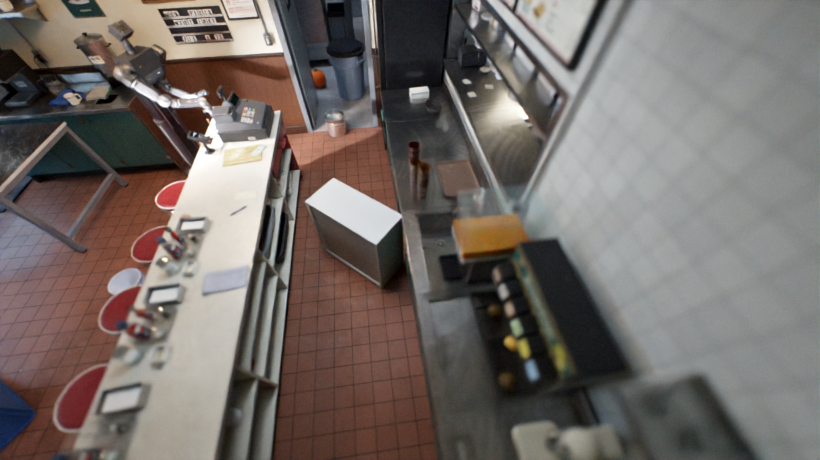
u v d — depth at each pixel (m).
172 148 3.666
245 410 1.798
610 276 1.165
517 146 2.164
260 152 2.587
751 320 0.726
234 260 1.946
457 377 1.505
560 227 1.452
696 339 0.863
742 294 0.739
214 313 1.734
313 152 3.999
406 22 2.703
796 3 0.593
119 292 2.098
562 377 1.102
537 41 1.468
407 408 2.227
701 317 0.842
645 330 1.033
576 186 1.303
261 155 2.563
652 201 0.952
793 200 0.629
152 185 3.659
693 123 0.806
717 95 0.744
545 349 1.188
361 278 2.874
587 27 1.098
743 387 0.759
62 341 2.548
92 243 3.152
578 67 1.210
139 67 2.483
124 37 2.338
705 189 0.795
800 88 0.601
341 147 4.055
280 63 3.481
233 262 1.937
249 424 1.755
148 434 1.389
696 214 0.824
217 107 2.529
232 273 1.879
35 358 2.468
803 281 0.628
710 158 0.775
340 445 2.098
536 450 1.309
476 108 2.460
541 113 1.610
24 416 2.164
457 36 2.837
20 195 3.582
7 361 2.456
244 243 2.025
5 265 3.003
